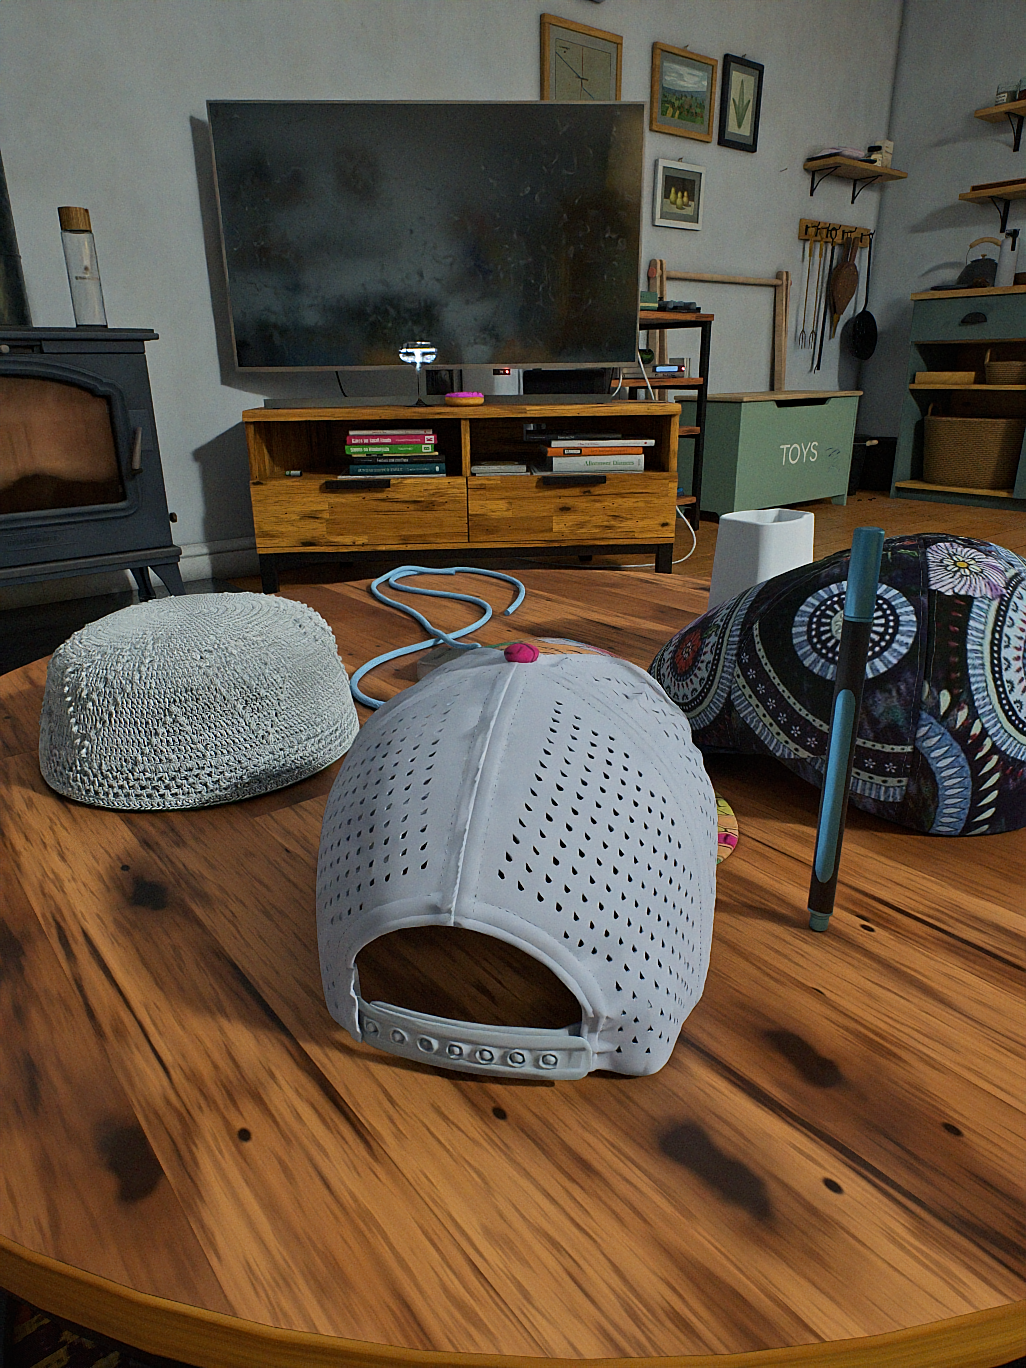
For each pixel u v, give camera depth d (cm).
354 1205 23.5
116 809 44.8
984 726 38.2
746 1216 23.1
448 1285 21.4
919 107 395.1
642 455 239.5
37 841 41.9
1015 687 38.3
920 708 38.4
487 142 224.5
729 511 336.9
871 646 39.0
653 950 26.6
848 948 33.5
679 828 28.2
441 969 32.7
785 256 385.0
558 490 235.7
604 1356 19.8
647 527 240.8
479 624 74.9
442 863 25.6
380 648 70.1
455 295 236.3
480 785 26.5
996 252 383.9
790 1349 20.0
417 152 224.3
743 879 38.1
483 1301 21.0
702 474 343.0
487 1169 24.5
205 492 252.0
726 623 45.1
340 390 269.9
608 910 25.7
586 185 229.1
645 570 267.4
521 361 243.0
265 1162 24.8
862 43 380.5
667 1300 21.0
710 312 364.3
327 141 222.3
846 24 371.0
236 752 44.7
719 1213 23.2
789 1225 22.8
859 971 32.3
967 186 387.0
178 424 242.4
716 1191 23.8
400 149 223.9
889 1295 21.1
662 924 27.0
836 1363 20.2
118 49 211.3
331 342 238.5
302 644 48.1
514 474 236.8
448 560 284.8
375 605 82.8
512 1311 20.8
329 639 51.3
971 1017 29.9
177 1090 27.3
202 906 36.7
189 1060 28.5
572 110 223.1
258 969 32.8
